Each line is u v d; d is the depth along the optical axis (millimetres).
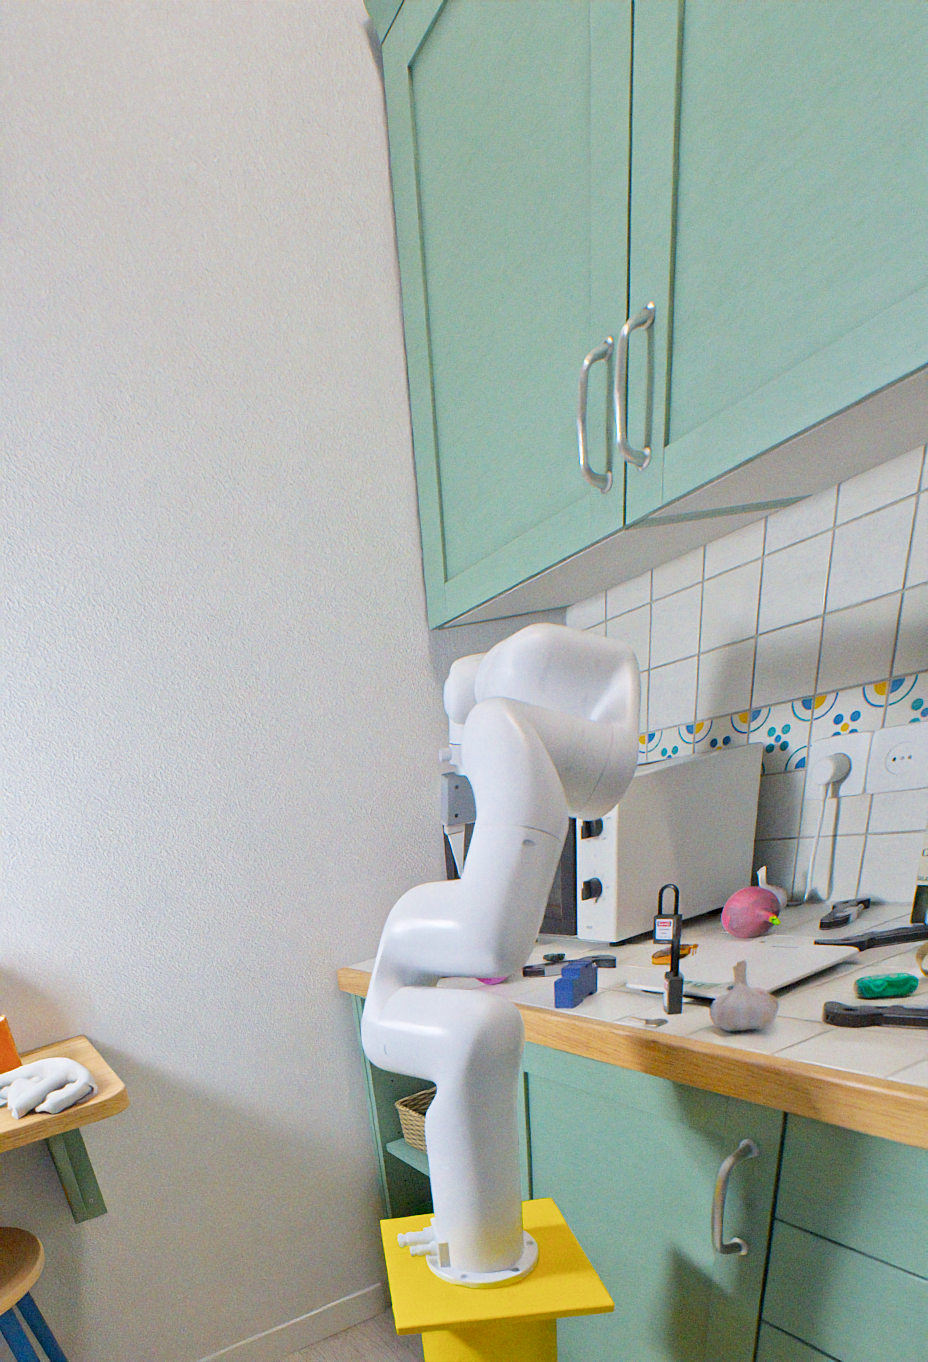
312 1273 1758
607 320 871
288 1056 1532
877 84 621
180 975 1389
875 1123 625
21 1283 1122
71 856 1249
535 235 922
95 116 954
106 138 965
